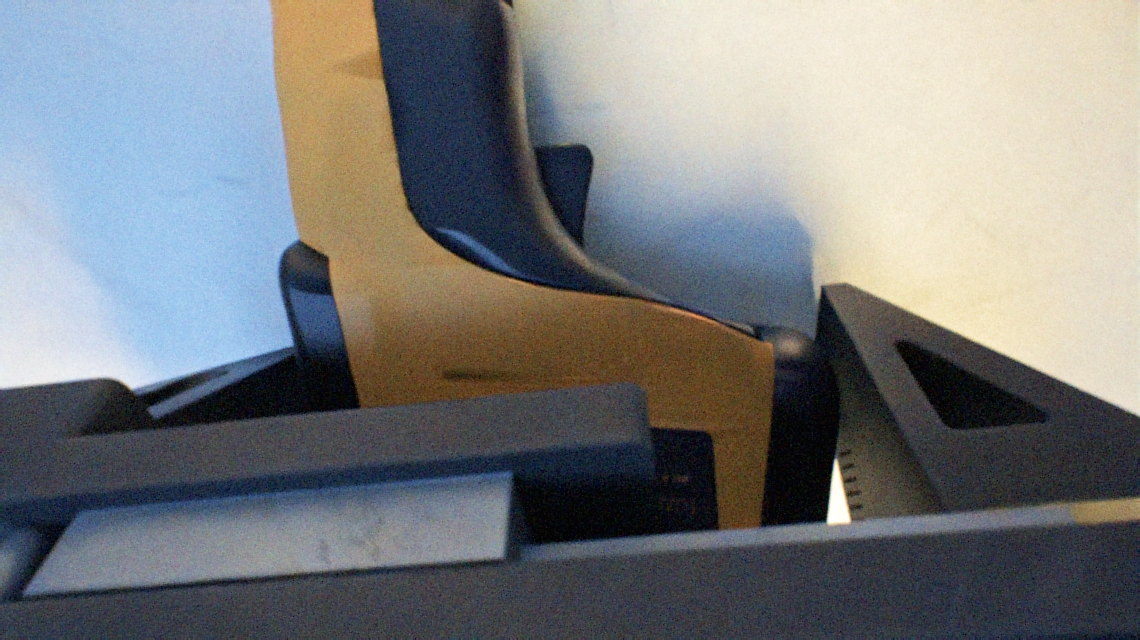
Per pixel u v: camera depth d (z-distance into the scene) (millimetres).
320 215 96
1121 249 135
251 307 136
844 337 99
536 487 57
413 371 97
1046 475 73
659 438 98
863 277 135
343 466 56
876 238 134
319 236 96
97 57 129
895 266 135
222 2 128
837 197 133
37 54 129
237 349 137
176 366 137
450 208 96
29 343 137
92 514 60
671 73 130
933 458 77
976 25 129
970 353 90
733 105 131
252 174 132
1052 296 136
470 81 97
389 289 96
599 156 132
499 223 96
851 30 129
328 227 96
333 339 95
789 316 136
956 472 75
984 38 130
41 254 134
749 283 136
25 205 133
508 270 96
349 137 97
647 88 130
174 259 134
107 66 130
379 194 96
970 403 89
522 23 129
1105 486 71
